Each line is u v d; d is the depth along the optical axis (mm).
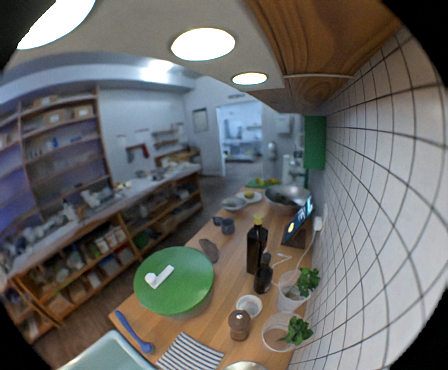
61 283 707
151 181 1939
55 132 1485
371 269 111
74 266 959
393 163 98
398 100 61
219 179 4521
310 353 137
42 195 1393
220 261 636
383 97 91
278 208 849
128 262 1526
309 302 347
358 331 65
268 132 3583
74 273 883
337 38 77
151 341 280
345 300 145
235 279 535
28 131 887
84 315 760
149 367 178
